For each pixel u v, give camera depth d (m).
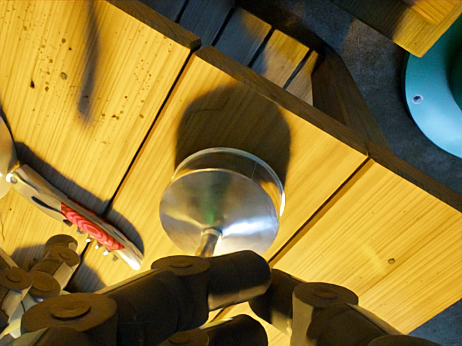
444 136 0.994
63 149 0.263
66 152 0.264
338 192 0.244
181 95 0.229
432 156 1.072
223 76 0.218
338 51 0.984
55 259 0.208
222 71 0.217
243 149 0.238
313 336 0.097
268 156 0.238
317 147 0.229
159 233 0.284
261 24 0.793
